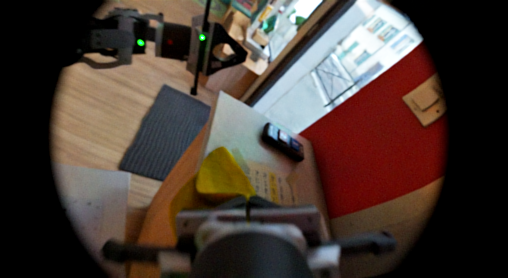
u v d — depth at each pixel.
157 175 1.100
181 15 2.479
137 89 1.357
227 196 0.187
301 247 0.079
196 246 0.092
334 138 0.453
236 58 0.303
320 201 0.389
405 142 0.302
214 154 0.276
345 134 0.429
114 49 0.217
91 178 0.519
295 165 0.406
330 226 0.360
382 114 0.364
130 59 0.227
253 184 0.300
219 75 1.754
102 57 1.295
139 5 1.995
